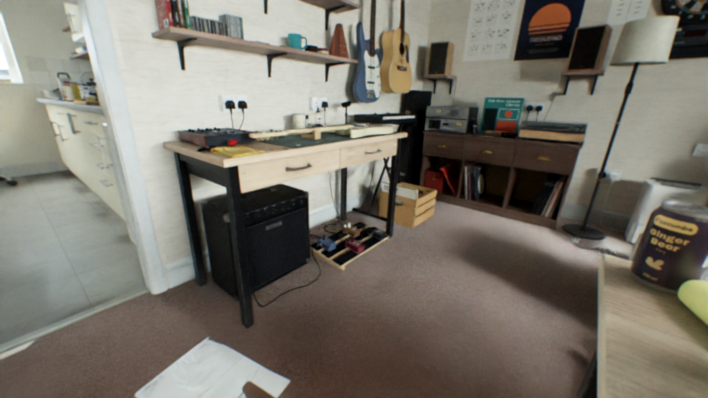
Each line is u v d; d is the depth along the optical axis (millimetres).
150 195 1382
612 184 2364
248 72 1617
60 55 3544
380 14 2371
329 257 1788
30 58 3365
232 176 1060
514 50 2575
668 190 1956
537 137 2268
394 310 1421
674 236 366
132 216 1372
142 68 1247
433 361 1148
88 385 1023
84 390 1006
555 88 2454
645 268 396
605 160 2126
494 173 2895
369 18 2280
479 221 2496
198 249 1506
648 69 2089
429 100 3027
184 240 1557
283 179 1250
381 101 2662
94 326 1281
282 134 1347
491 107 2599
